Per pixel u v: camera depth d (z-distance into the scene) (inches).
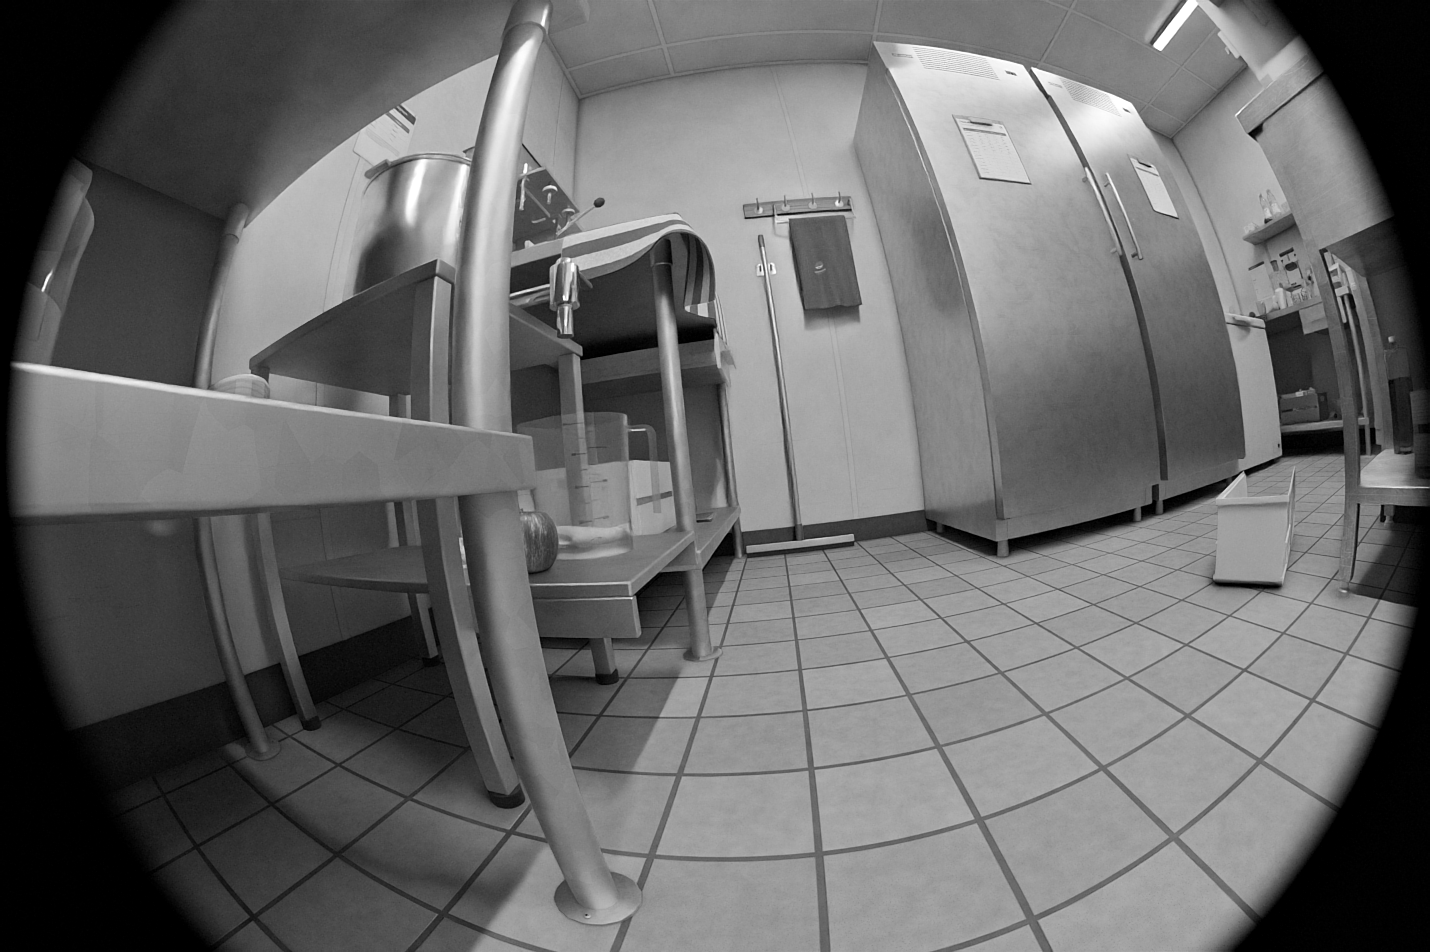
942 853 10.65
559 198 47.89
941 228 52.91
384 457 6.27
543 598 16.94
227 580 16.17
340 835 9.44
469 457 8.83
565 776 10.31
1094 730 14.01
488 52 13.48
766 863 12.30
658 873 11.99
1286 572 13.94
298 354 19.45
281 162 13.21
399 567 21.62
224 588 15.72
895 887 9.61
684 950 7.87
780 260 83.52
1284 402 46.35
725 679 30.94
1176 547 32.64
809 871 11.49
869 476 80.79
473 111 47.13
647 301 51.35
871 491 80.68
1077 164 47.11
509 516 10.60
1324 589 8.13
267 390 6.55
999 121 48.52
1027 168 48.22
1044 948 4.10
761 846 13.38
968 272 49.14
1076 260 47.31
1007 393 48.33
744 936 8.46
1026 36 58.60
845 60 82.43
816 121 83.59
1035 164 48.05
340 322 17.75
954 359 58.21
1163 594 24.27
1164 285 45.08
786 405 79.66
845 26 70.24
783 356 82.97
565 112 81.79
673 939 8.40
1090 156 46.74
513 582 10.39
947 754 17.12
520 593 10.52
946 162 49.62
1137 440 45.74
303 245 23.89
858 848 12.29
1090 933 3.61
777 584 57.69
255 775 10.04
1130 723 12.91
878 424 80.88
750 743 21.87
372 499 5.93
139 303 8.16
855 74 82.95
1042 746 14.84
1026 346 48.14
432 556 16.12
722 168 85.31
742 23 70.56
